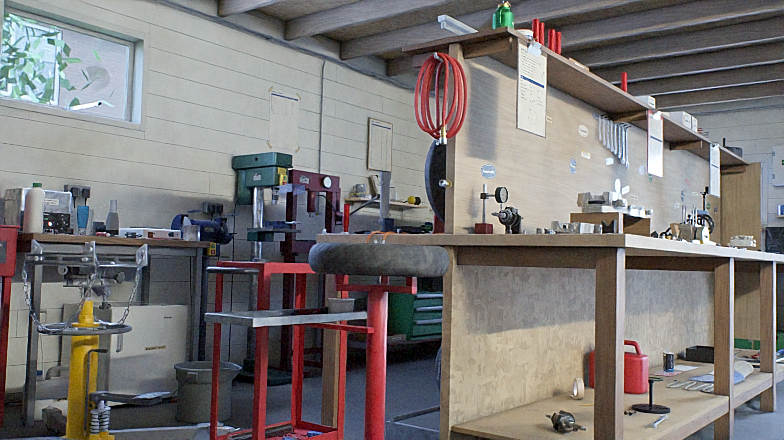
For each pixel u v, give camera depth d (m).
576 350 3.404
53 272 3.955
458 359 2.595
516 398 2.934
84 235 3.626
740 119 7.087
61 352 3.985
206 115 4.779
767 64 6.114
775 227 6.633
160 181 4.495
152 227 4.096
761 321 4.159
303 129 5.492
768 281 4.150
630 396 3.239
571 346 3.360
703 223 4.505
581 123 3.482
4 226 3.241
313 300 5.555
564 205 3.319
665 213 4.481
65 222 3.694
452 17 5.165
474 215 2.694
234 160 4.913
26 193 3.541
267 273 2.402
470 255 2.563
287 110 5.360
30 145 3.864
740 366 3.985
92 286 2.621
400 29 5.453
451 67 2.614
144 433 2.854
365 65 6.083
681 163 4.758
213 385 2.516
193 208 4.688
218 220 4.590
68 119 4.032
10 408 3.644
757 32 5.048
